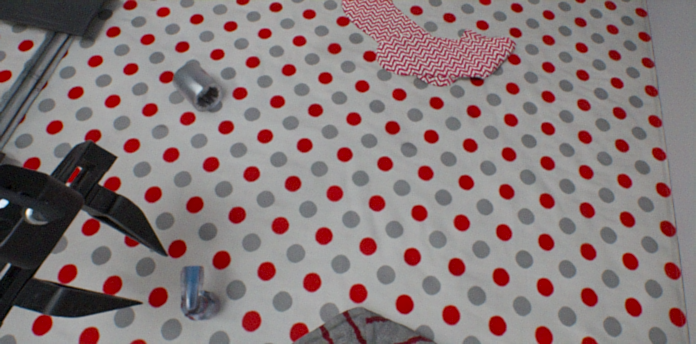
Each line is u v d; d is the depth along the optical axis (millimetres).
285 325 391
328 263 418
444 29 562
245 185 447
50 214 152
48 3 503
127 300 305
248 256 416
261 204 440
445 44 540
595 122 514
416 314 403
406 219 444
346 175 460
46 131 458
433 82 517
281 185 450
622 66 556
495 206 457
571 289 423
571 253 440
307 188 451
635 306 420
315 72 517
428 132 491
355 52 534
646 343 405
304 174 458
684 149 474
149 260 407
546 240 444
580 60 556
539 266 431
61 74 491
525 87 529
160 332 380
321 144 475
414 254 428
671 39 538
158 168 449
